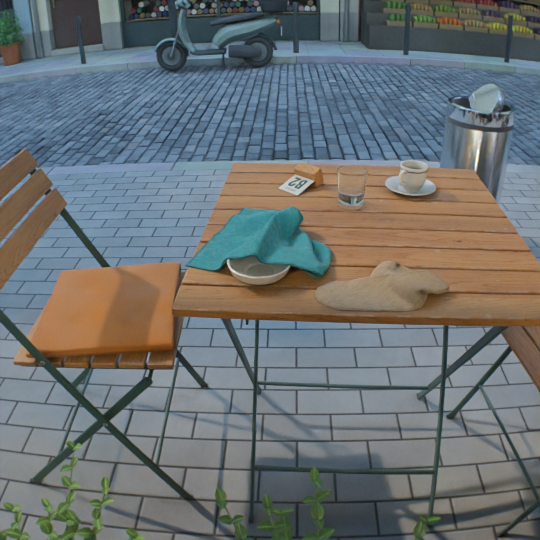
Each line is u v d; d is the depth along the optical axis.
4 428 1.383
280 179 1.114
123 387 1.544
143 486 1.228
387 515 1.134
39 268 2.183
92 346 0.988
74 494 0.544
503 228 0.893
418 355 1.633
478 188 1.058
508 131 1.891
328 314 0.688
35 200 1.098
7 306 1.932
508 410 1.394
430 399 1.460
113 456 1.311
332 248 0.843
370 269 0.783
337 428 1.385
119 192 2.899
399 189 1.042
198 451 1.328
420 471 1.104
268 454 1.316
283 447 1.335
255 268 0.781
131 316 1.076
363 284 0.736
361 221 0.927
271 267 0.782
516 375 1.518
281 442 1.350
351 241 0.862
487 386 1.488
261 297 0.726
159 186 2.952
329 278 0.764
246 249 0.767
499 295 0.710
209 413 1.449
